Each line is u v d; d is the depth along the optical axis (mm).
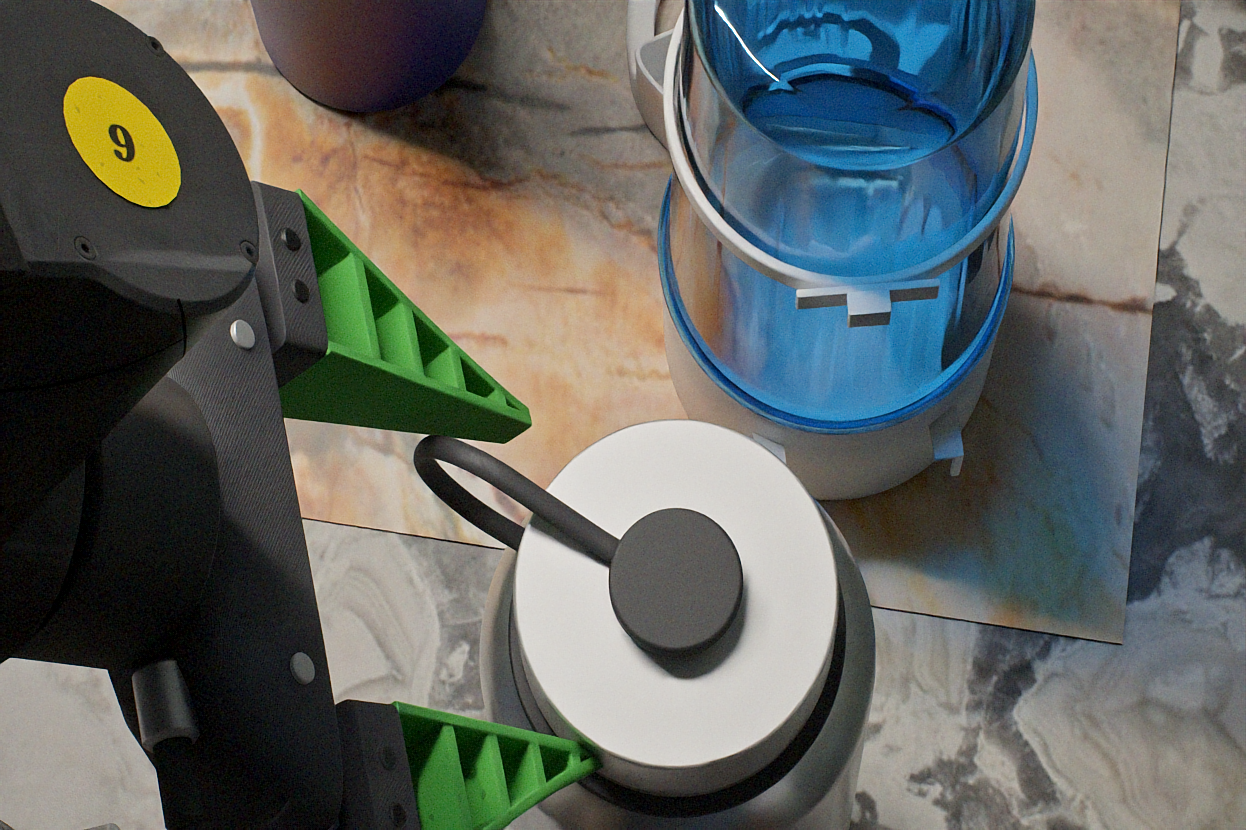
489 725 646
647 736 666
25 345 496
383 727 615
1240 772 901
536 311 946
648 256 950
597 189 957
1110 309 943
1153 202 953
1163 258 949
